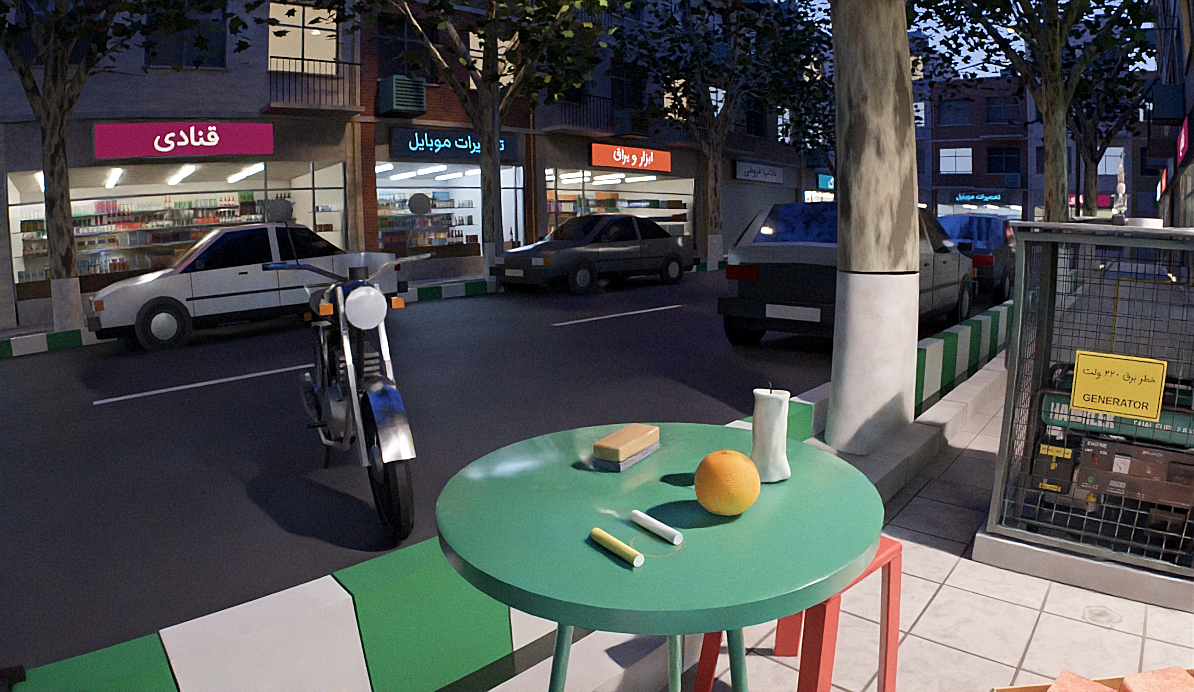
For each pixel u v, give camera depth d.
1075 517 1.848
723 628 0.535
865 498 0.729
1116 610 1.458
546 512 0.727
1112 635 1.356
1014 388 1.714
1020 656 1.356
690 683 1.409
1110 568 1.531
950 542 1.985
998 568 1.784
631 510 0.728
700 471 0.699
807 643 1.070
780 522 0.681
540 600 0.560
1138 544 1.479
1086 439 1.670
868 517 0.678
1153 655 1.235
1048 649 1.360
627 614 0.534
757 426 0.790
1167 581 1.406
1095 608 1.489
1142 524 1.726
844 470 0.820
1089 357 1.537
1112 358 1.490
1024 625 1.477
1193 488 1.441
